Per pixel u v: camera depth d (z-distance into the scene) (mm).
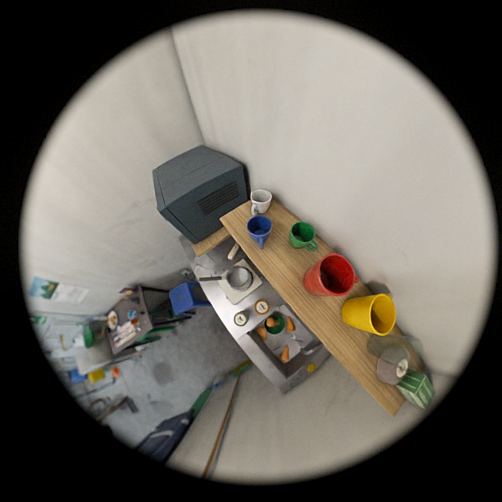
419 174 67
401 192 98
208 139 466
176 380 989
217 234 530
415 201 86
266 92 137
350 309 197
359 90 57
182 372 1059
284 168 262
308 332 733
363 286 246
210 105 266
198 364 1134
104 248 481
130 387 770
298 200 299
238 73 125
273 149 244
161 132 350
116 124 191
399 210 113
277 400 417
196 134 465
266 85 125
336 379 347
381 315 164
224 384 887
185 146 481
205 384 1004
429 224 80
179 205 312
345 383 295
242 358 1192
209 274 800
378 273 199
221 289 754
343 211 206
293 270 277
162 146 404
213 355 1204
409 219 104
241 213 359
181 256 1137
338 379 340
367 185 137
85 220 309
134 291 832
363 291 241
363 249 210
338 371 384
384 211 135
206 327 1371
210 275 793
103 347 610
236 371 987
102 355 535
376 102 55
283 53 61
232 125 279
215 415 440
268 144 243
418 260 110
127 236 580
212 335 1325
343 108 88
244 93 164
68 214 216
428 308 104
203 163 376
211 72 148
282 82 106
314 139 156
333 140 134
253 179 412
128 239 597
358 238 208
